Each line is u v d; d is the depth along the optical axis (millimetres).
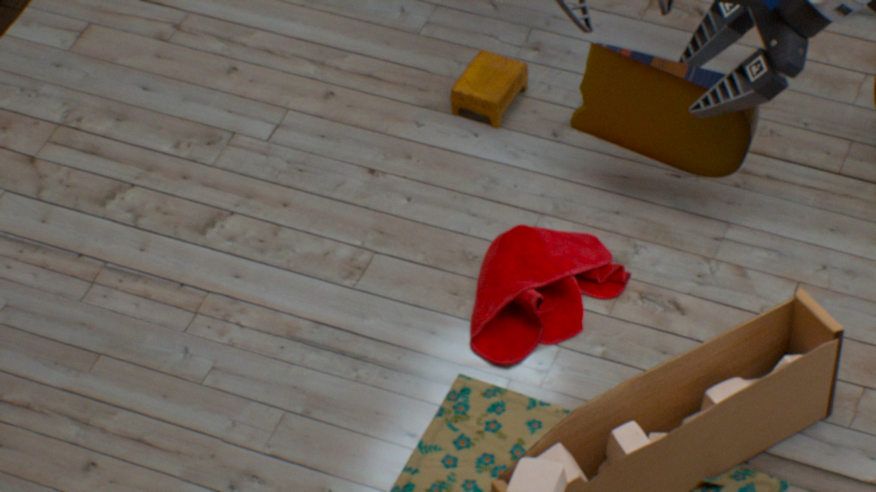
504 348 2011
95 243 2124
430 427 1950
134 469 1928
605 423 1852
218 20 2353
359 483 1910
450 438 1941
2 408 1982
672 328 2025
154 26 2349
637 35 2314
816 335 1887
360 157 2197
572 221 2125
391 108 2247
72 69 2304
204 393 1987
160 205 2158
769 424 1892
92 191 2175
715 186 2153
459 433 1945
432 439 1941
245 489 1909
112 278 2091
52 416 1974
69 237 2131
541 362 2001
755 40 2303
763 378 1833
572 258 2055
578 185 2160
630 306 2045
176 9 2368
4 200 2170
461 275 2080
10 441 1955
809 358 1856
